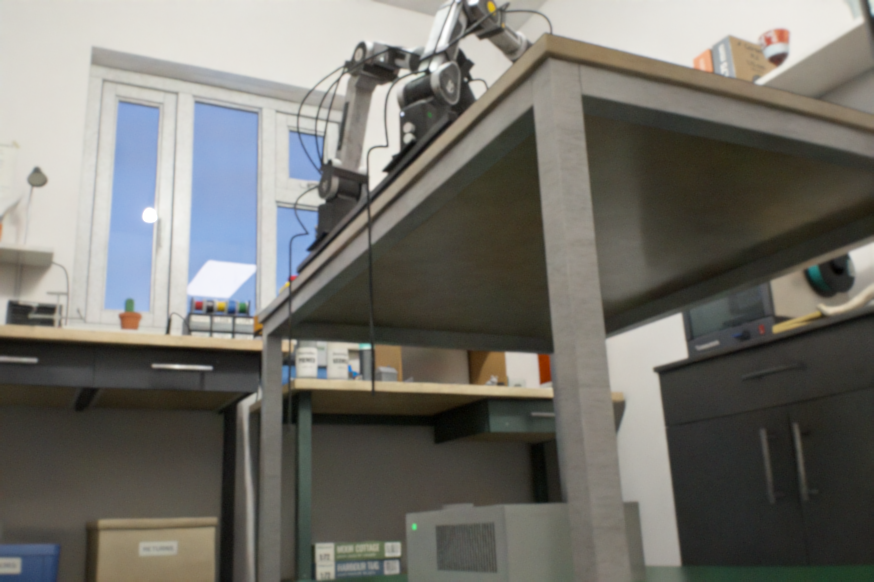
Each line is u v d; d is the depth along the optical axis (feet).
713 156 4.253
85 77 10.329
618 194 4.685
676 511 7.171
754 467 6.460
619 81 3.408
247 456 9.933
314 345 8.801
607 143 4.053
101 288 10.201
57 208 9.762
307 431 8.545
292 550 9.866
